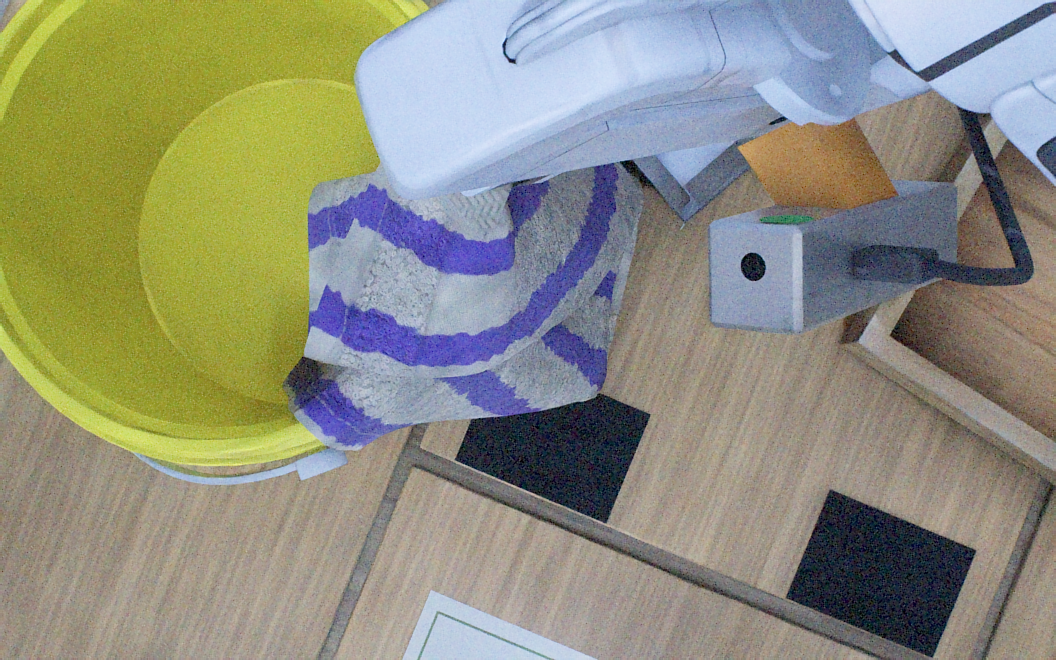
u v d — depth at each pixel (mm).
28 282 571
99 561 727
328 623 726
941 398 679
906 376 681
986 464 726
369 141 729
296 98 730
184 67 666
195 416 587
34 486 729
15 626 727
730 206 731
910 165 731
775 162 418
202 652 726
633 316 729
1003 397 717
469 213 476
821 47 414
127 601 727
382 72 374
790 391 728
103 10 566
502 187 479
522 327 528
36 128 582
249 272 727
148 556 727
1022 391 717
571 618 726
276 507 728
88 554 727
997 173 411
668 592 726
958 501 726
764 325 391
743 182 731
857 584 724
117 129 661
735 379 728
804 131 412
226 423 570
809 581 724
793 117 409
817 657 725
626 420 727
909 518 726
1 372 730
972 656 730
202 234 728
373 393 525
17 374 730
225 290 727
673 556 733
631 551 733
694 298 730
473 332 509
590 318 680
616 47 348
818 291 391
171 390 638
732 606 726
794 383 728
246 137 729
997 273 385
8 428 729
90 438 729
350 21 604
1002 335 718
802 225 385
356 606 727
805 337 729
